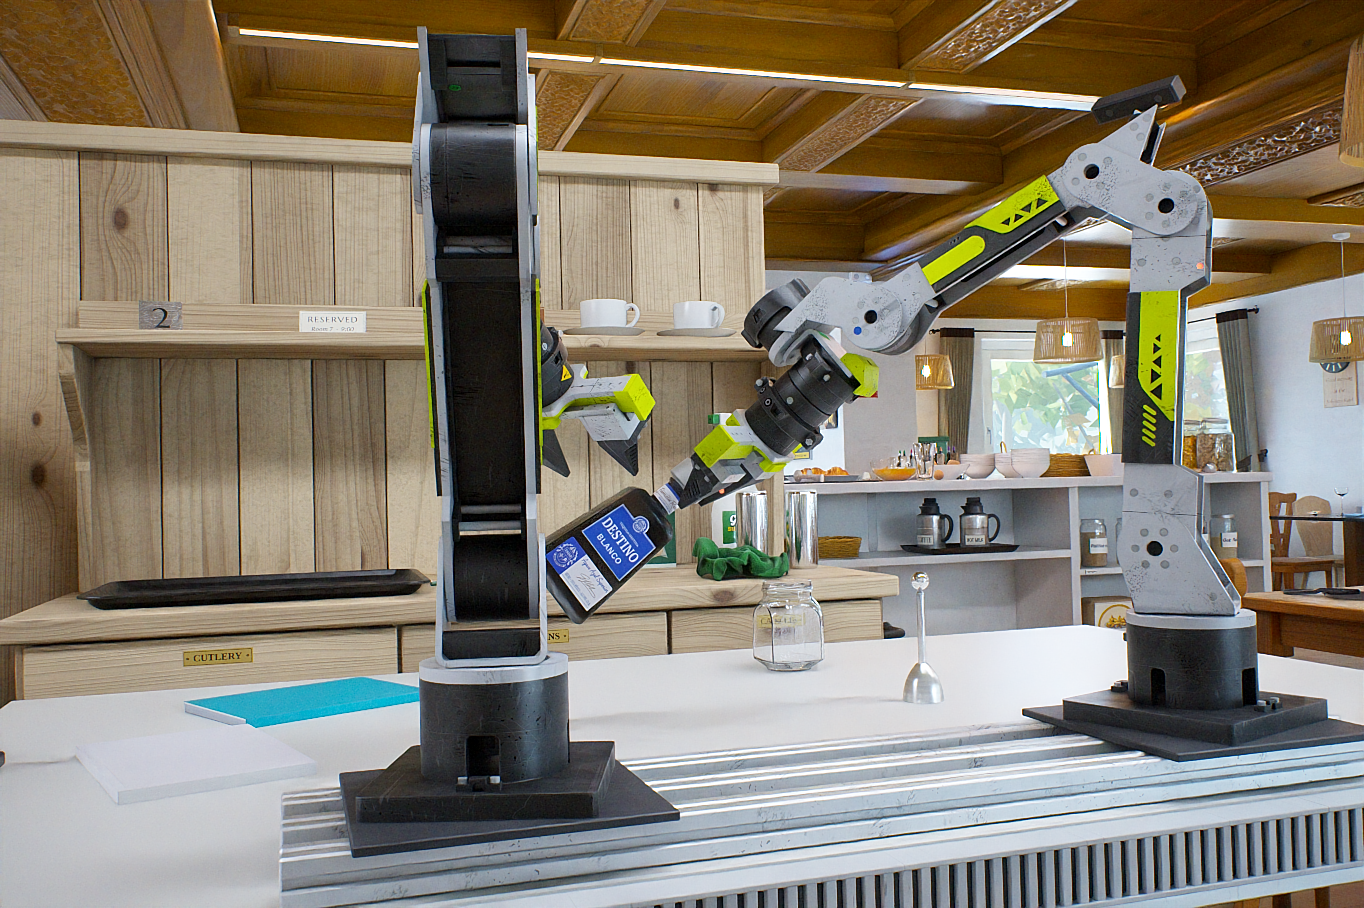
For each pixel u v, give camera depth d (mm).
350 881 673
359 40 4312
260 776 960
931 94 5211
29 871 746
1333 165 5964
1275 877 812
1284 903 2840
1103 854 772
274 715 1202
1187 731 870
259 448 2042
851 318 1041
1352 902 2920
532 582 769
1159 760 838
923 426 10136
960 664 1483
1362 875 888
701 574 1878
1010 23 4403
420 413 2121
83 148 1978
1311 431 8885
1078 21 4918
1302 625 2771
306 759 994
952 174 6732
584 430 2206
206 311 2019
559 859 706
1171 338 921
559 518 2188
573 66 4754
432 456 2125
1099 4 4776
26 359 1960
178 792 925
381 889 673
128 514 1980
